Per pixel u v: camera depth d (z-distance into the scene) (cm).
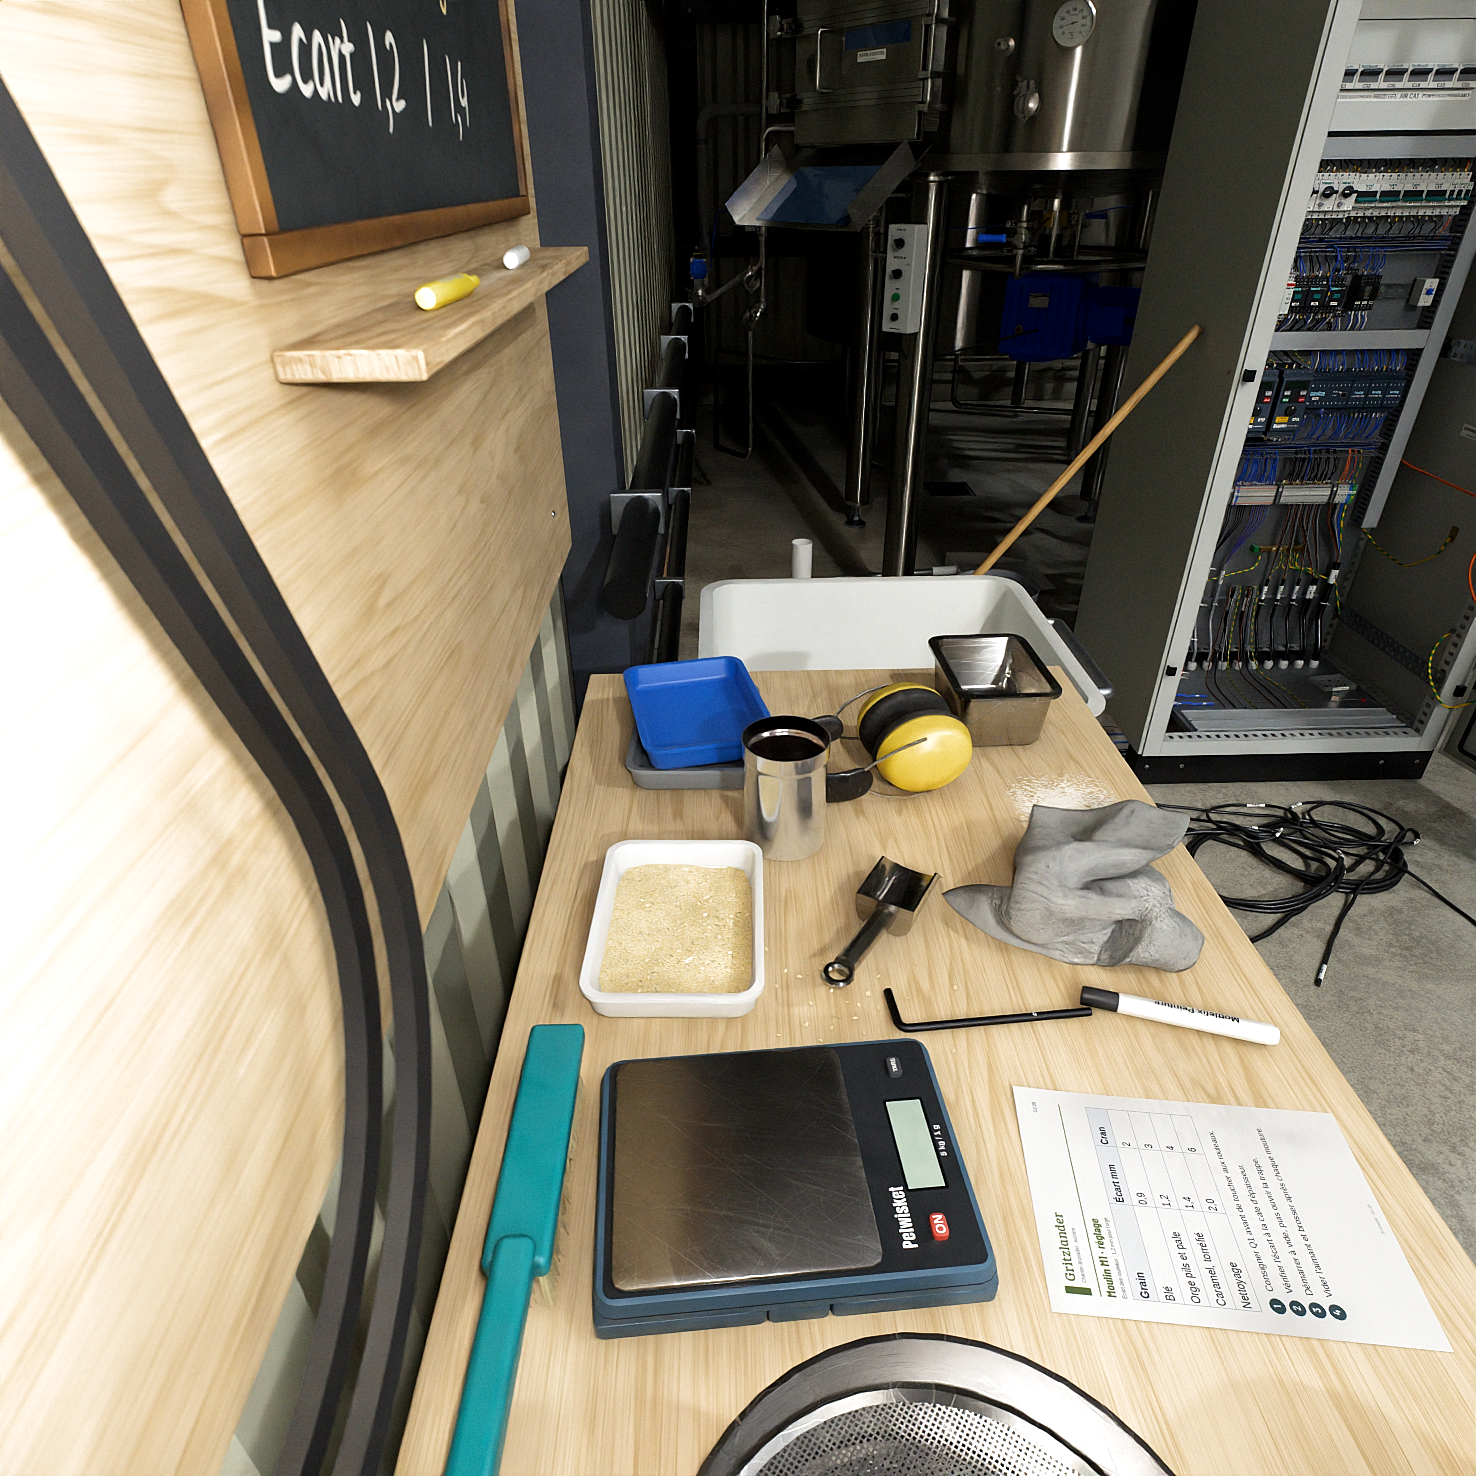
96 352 18.1
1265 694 264.7
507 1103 63.7
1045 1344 50.3
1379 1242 54.8
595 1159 60.0
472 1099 103.8
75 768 25.1
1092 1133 61.2
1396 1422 47.0
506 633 75.2
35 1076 23.4
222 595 22.9
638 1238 52.0
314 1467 27.7
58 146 24.9
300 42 38.3
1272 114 181.7
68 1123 24.6
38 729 23.8
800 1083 60.7
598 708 110.3
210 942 31.5
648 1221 52.9
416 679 53.0
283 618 24.2
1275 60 180.4
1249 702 260.9
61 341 24.9
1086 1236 55.3
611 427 151.7
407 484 52.1
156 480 20.3
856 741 103.3
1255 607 276.4
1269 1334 50.6
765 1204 53.6
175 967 29.4
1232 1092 63.8
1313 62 169.0
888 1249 51.8
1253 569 270.1
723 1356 50.0
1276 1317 51.3
